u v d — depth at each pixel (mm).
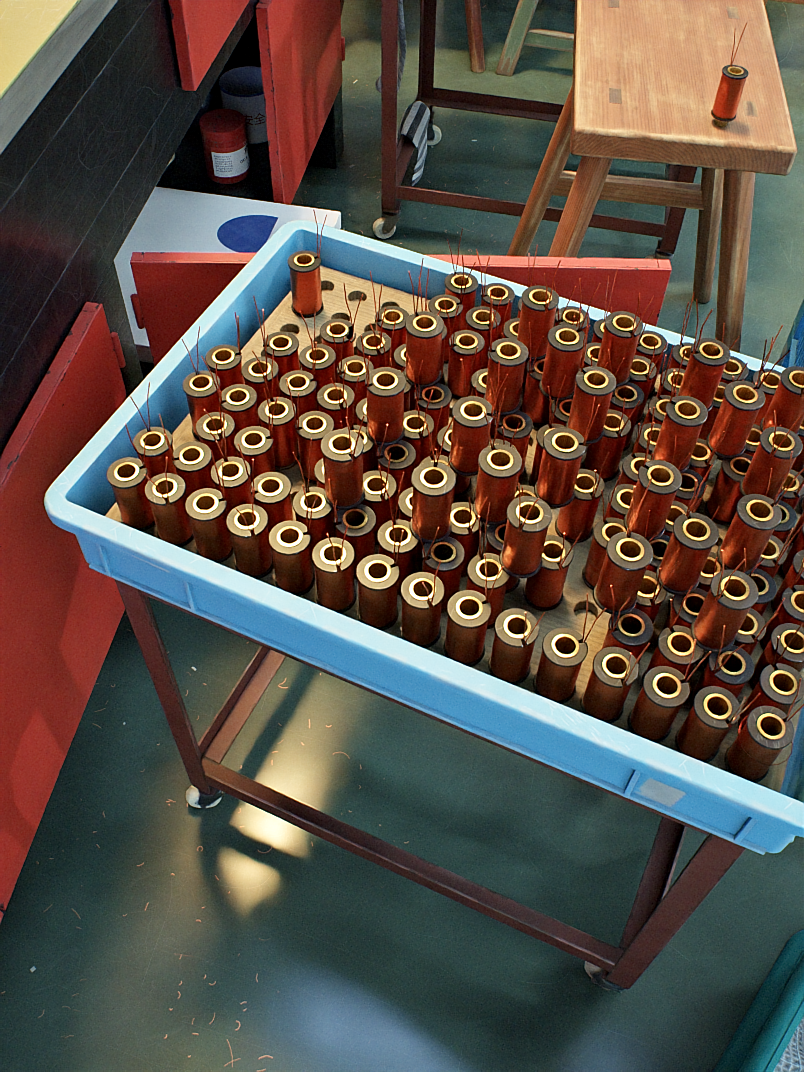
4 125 649
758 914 1090
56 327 877
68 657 966
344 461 642
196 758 1028
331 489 670
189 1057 995
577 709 651
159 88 1017
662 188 1500
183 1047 1000
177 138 1088
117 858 1116
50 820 1140
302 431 724
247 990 1035
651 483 635
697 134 1074
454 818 1151
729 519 740
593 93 1120
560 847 1133
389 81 1545
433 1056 1000
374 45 2206
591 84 1132
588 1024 1020
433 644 676
